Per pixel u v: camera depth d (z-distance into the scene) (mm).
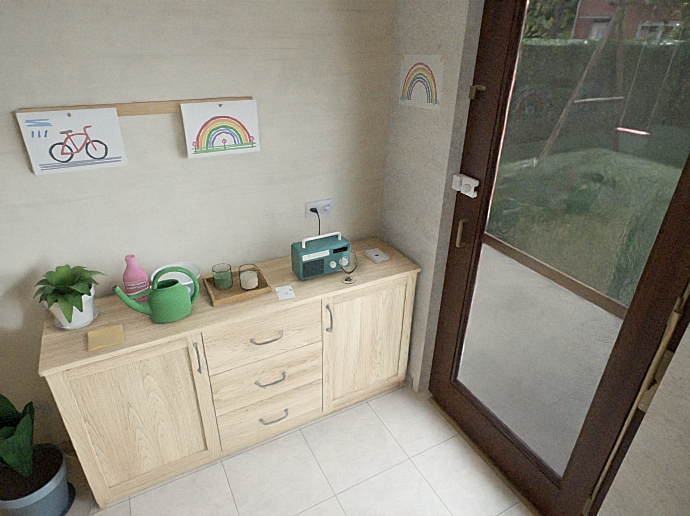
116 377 1605
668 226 1190
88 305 1642
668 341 1203
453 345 2163
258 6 1666
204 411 1861
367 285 1987
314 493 1927
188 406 1819
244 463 2052
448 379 2263
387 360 2318
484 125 1689
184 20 1571
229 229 1999
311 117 1958
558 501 1762
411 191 2104
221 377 1827
